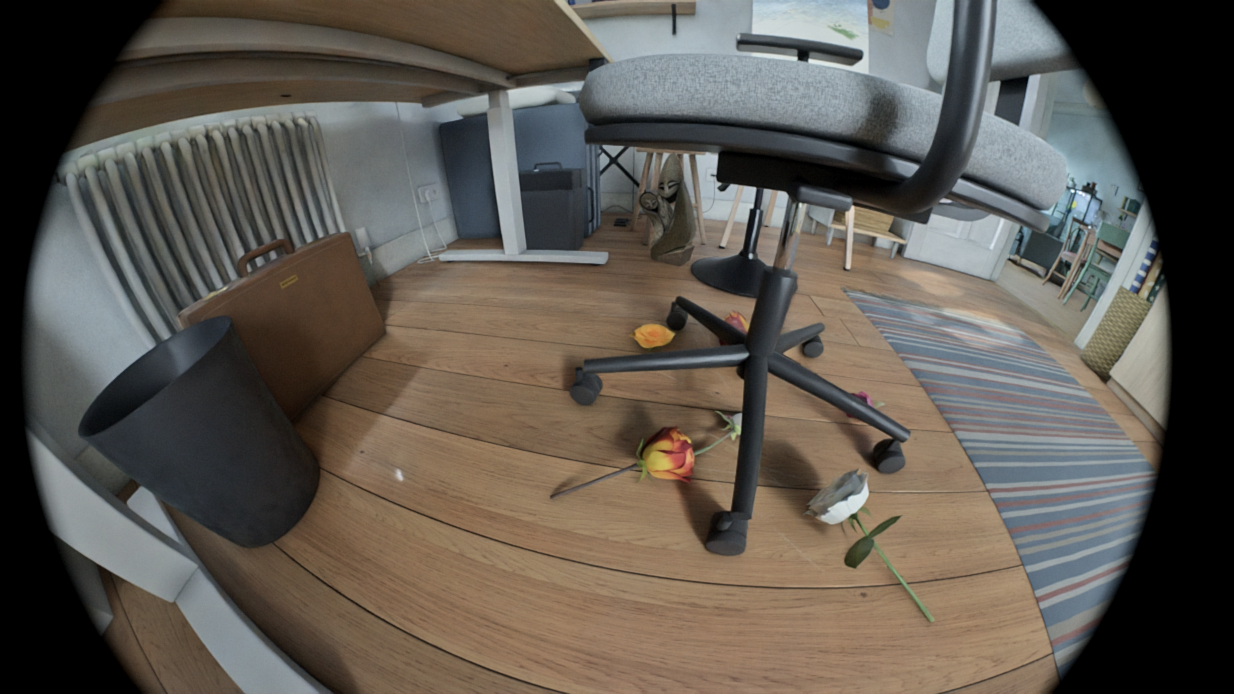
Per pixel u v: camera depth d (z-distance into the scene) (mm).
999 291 1224
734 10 1116
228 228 504
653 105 179
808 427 513
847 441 477
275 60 271
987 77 59
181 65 139
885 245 1687
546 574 339
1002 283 1392
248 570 273
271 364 470
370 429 528
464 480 450
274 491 316
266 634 212
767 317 441
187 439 200
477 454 491
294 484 354
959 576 244
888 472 405
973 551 263
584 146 1237
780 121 158
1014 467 344
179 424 191
